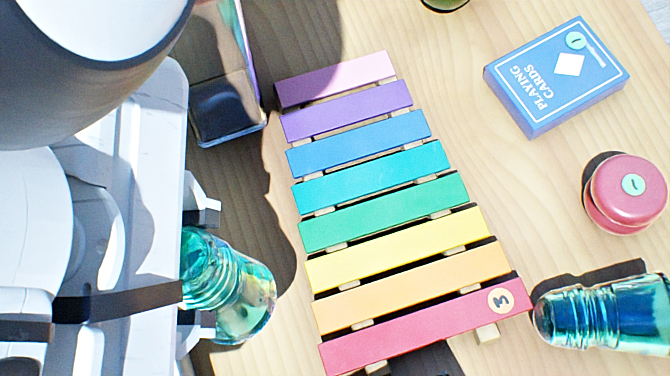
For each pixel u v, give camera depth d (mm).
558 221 581
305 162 580
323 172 600
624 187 550
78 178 329
